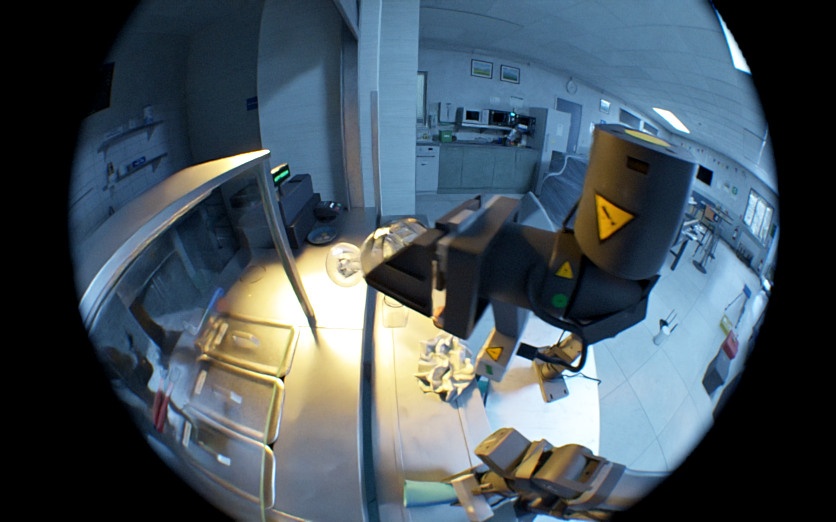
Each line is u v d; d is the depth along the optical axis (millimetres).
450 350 504
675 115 2401
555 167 2939
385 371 453
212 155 1470
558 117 3266
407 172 1876
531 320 644
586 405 328
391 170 1850
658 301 1334
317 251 798
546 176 3072
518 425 335
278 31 673
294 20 666
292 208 804
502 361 128
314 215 992
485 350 139
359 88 893
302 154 999
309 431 247
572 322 100
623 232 66
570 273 99
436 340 526
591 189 82
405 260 148
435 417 348
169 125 957
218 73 1129
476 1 1489
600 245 78
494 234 119
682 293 1276
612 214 69
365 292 630
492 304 153
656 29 593
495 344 143
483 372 136
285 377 346
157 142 840
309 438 233
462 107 3396
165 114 859
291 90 842
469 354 491
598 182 75
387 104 1597
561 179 2796
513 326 146
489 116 3456
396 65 1459
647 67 1402
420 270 143
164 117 857
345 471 185
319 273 688
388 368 462
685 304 1116
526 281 110
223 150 1483
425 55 3169
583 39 1652
